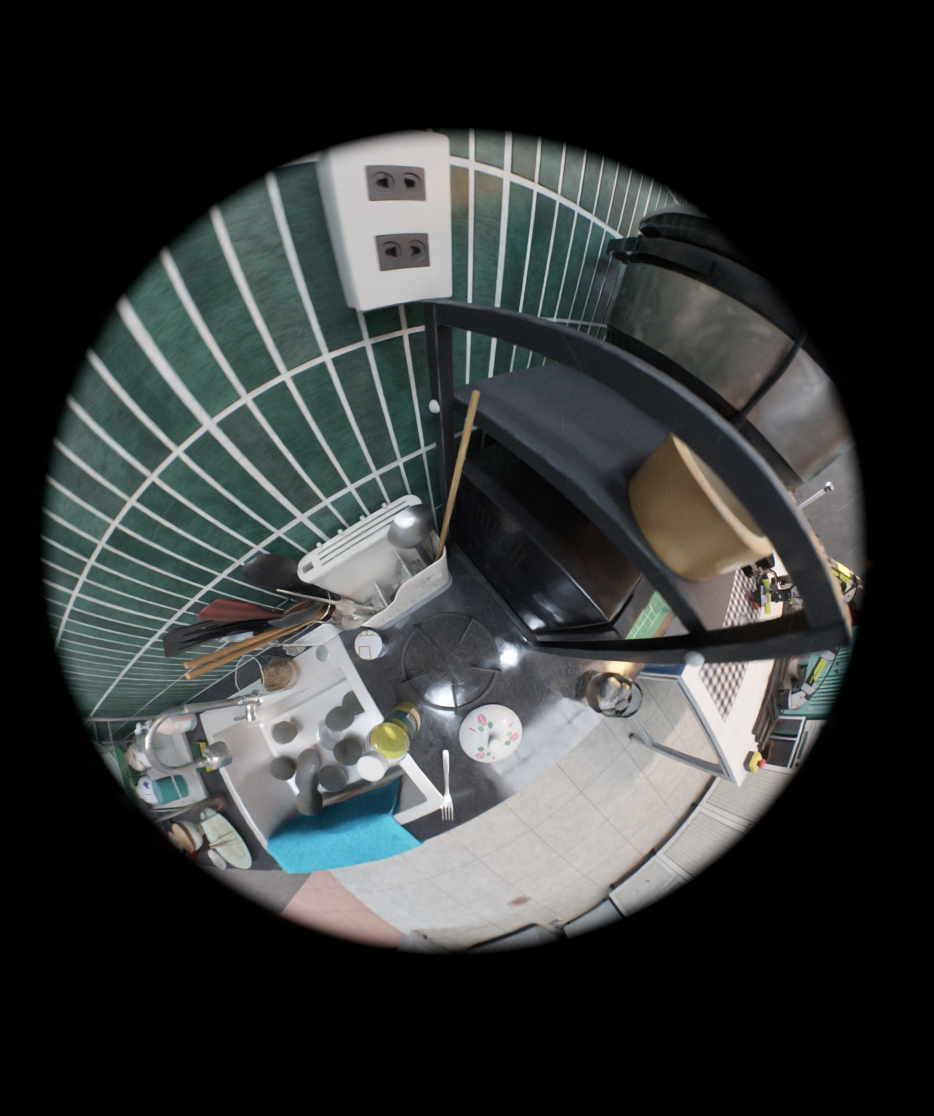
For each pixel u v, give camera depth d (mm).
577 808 671
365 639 391
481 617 456
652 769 701
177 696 259
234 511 165
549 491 260
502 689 387
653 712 897
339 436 191
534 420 152
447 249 73
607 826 554
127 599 96
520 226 80
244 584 239
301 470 191
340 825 229
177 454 91
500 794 280
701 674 393
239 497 160
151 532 101
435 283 92
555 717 352
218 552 178
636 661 130
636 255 78
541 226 81
